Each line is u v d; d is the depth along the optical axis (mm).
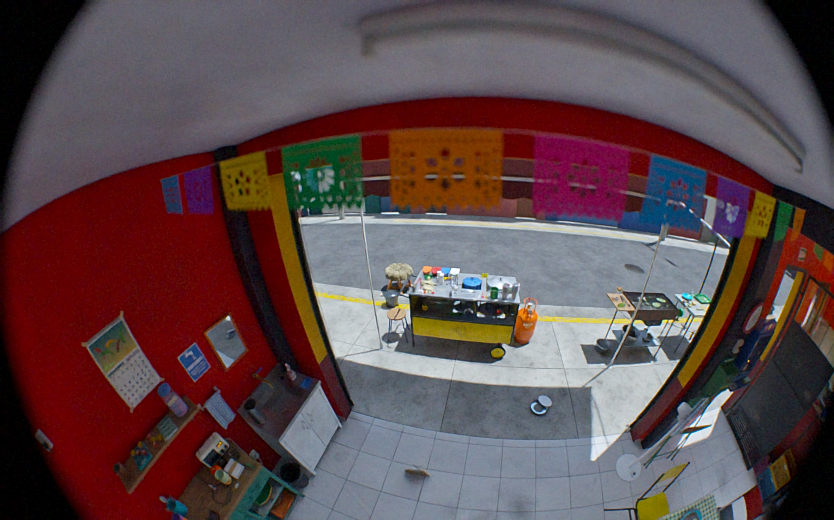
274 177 1255
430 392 2594
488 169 515
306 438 1546
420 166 536
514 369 2817
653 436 1299
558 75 478
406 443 1993
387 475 1665
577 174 478
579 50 227
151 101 221
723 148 452
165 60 141
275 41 261
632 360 2535
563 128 781
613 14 155
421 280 3240
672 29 109
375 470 1705
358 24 277
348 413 2271
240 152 1164
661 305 2489
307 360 1836
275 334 1660
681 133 587
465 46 388
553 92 640
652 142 669
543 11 199
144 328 687
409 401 2482
